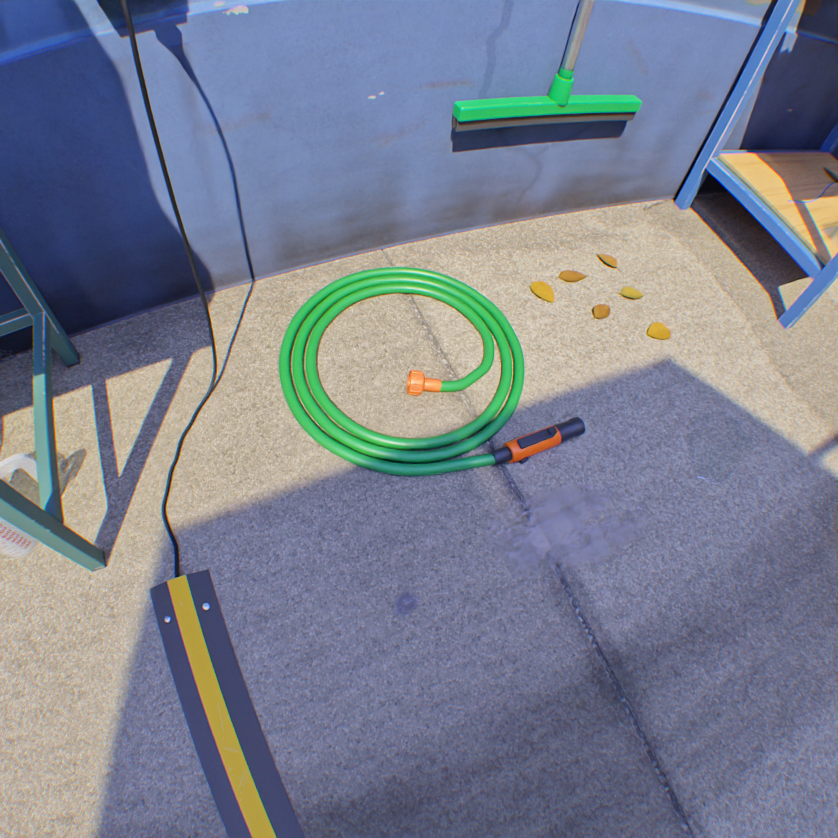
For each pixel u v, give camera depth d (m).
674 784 0.581
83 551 0.598
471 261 1.021
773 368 0.975
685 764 0.595
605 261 1.065
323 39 0.607
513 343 0.906
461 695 0.632
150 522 0.703
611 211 1.166
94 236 0.706
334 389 0.844
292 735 0.586
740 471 0.841
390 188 0.888
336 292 0.924
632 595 0.717
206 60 0.566
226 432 0.787
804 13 0.806
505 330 0.921
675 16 0.743
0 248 0.576
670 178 1.159
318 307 0.902
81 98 0.528
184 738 0.566
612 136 0.969
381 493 0.764
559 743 0.607
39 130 0.533
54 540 0.541
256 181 0.763
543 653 0.668
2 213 0.595
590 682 0.651
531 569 0.726
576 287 1.017
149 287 0.841
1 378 0.790
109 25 0.477
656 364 0.939
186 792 0.532
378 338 0.903
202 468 0.754
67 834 0.476
